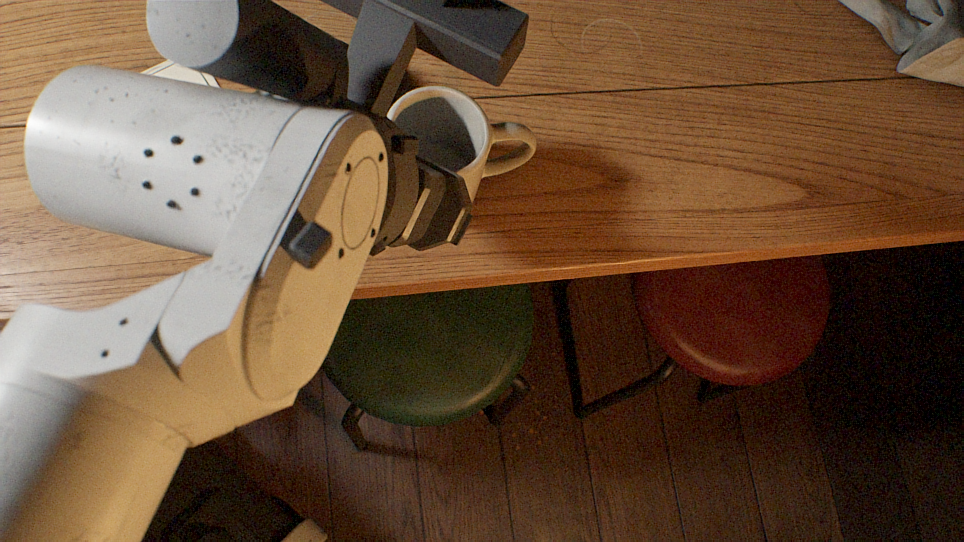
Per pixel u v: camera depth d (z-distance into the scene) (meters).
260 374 0.195
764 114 0.624
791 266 0.896
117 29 0.577
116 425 0.178
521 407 1.258
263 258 0.189
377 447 1.208
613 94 0.612
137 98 0.224
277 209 0.198
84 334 0.179
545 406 1.263
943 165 0.630
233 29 0.206
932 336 1.397
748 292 0.876
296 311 0.204
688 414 1.289
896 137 0.634
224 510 0.952
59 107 0.224
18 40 0.564
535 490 1.216
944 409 1.350
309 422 1.208
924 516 1.279
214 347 0.180
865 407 1.333
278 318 0.192
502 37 0.304
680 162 0.598
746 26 0.654
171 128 0.217
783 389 1.325
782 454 1.285
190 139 0.215
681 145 0.604
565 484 1.225
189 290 0.185
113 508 0.176
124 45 0.573
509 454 1.230
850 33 0.666
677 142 0.604
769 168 0.607
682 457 1.263
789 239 0.588
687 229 0.579
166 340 0.179
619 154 0.594
